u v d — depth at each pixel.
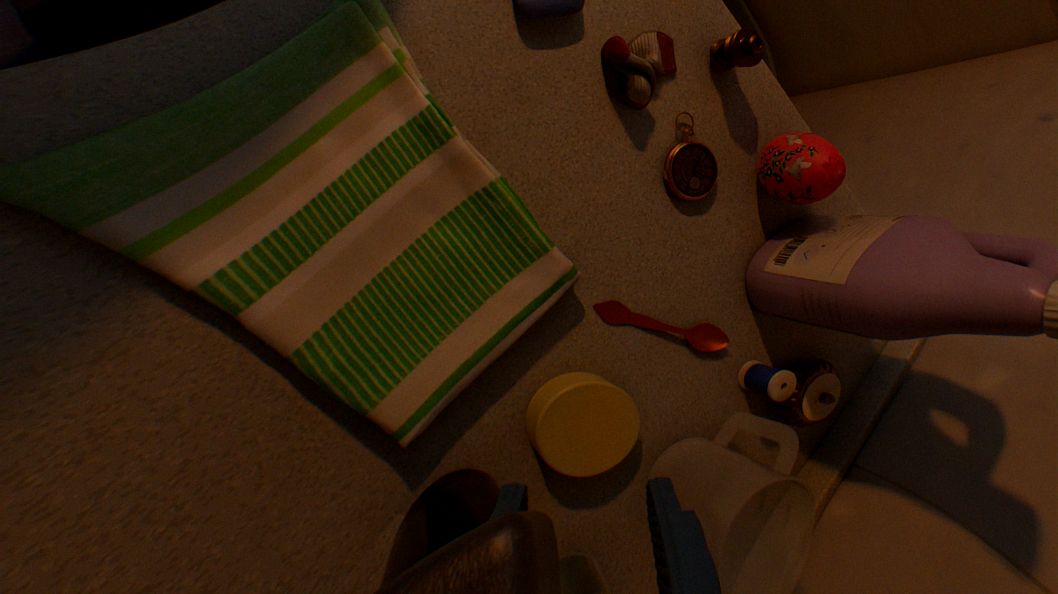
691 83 0.442
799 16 1.167
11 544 0.209
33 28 0.712
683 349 0.394
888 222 0.395
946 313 0.292
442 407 0.267
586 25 0.399
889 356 0.504
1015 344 0.428
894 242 0.358
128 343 0.221
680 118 0.431
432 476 0.273
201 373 0.230
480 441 0.293
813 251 0.399
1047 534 0.308
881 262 0.343
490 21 0.358
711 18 0.465
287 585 0.239
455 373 0.276
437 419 0.282
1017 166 0.643
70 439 0.214
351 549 0.250
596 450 0.312
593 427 0.316
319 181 0.265
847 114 1.087
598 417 0.319
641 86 0.383
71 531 0.214
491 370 0.310
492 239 0.317
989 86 0.841
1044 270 0.279
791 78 1.303
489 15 0.359
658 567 0.167
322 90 0.275
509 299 0.311
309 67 0.270
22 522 0.210
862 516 0.373
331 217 0.265
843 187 0.520
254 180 0.245
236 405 0.234
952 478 0.359
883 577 0.335
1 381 0.209
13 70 0.219
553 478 0.313
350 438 0.255
